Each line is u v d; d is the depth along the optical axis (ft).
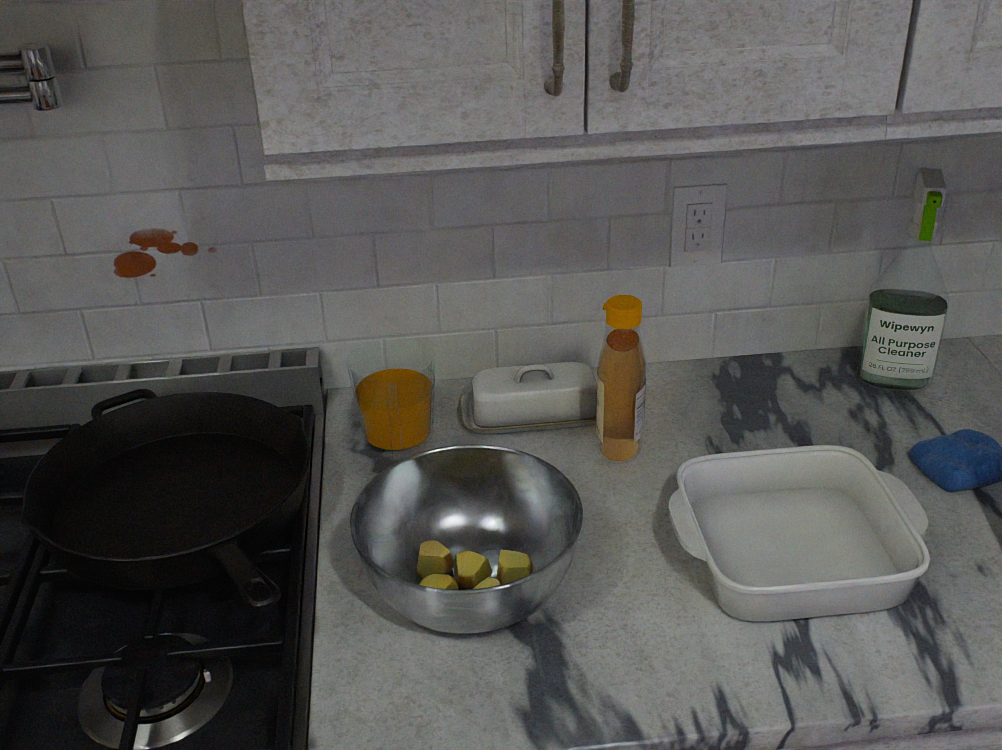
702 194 4.629
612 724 3.321
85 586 4.049
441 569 3.851
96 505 4.157
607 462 4.434
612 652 3.567
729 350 5.079
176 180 4.374
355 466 4.460
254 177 4.401
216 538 3.736
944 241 4.895
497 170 4.495
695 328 4.997
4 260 4.474
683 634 3.625
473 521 4.074
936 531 4.023
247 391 4.707
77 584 4.059
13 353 4.699
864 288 4.980
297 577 3.816
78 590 4.032
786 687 3.423
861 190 4.719
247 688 3.611
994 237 4.912
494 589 3.369
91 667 3.524
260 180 4.410
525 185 4.542
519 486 4.024
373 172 3.414
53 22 4.013
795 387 4.861
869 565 3.842
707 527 4.037
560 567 3.527
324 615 3.747
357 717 3.372
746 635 3.613
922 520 3.778
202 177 4.378
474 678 3.490
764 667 3.495
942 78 3.385
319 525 4.222
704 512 4.110
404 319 4.813
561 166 4.515
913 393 4.794
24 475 4.639
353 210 4.520
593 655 3.558
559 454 4.489
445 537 4.040
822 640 3.585
